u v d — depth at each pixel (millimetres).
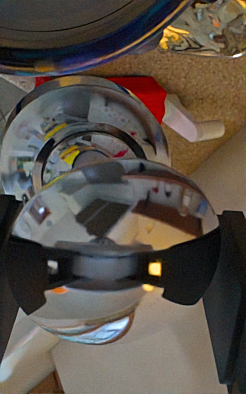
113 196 108
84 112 158
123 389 708
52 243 108
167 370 678
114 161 109
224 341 120
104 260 109
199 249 119
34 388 865
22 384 840
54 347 796
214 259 126
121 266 110
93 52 259
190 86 595
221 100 638
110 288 112
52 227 108
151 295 117
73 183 107
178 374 668
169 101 560
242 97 652
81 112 158
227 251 123
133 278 112
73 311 116
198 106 627
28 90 501
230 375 119
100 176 108
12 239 111
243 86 637
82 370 756
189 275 120
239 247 120
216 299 132
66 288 112
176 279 118
